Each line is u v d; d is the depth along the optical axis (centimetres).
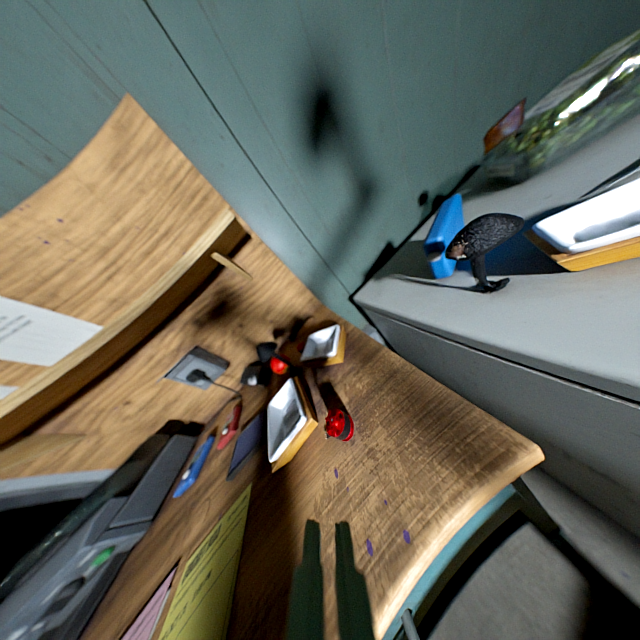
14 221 37.4
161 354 51.6
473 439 14.4
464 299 28.5
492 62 56.6
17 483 57.5
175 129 39.7
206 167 42.3
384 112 50.7
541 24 58.0
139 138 37.0
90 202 38.1
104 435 56.1
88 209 38.3
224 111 40.8
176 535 34.8
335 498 18.4
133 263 42.4
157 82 37.8
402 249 55.9
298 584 8.5
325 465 21.1
